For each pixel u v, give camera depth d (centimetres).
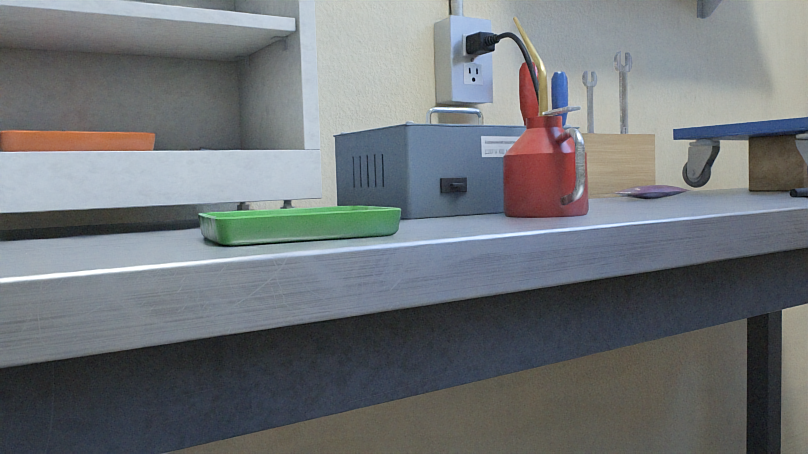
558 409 113.1
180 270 33.5
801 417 154.3
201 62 74.6
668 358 127.9
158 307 33.0
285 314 36.5
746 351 141.6
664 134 125.0
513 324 50.7
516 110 105.9
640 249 51.5
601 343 55.9
